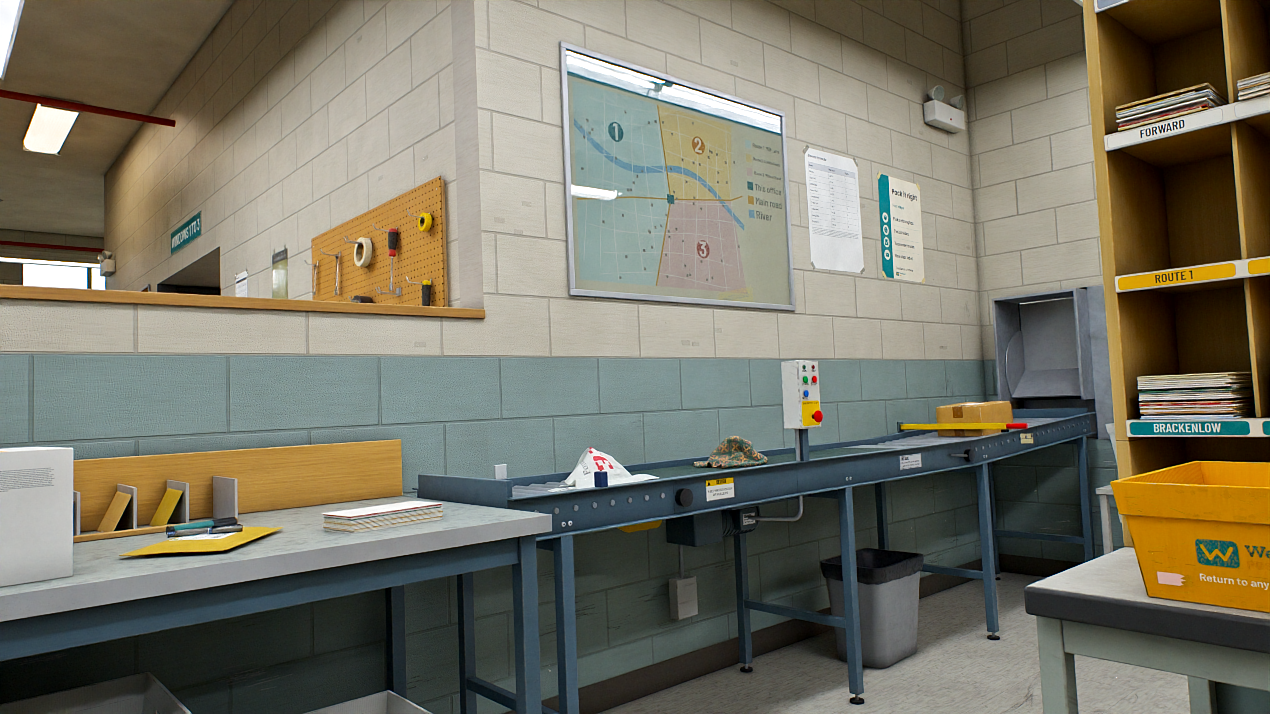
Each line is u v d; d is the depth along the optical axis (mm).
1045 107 4520
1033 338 4709
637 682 2895
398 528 1672
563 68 2868
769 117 3624
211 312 2081
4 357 1803
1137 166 1277
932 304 4431
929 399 4339
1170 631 849
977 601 4037
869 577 3089
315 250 3640
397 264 3020
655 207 3127
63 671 1831
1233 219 1282
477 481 2061
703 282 3270
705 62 3374
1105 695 2754
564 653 1998
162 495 1944
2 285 1801
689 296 3212
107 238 7664
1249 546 819
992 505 4493
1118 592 919
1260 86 1054
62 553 1286
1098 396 4298
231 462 2047
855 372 3913
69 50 5205
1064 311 4584
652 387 3049
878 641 3098
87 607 1267
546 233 2783
